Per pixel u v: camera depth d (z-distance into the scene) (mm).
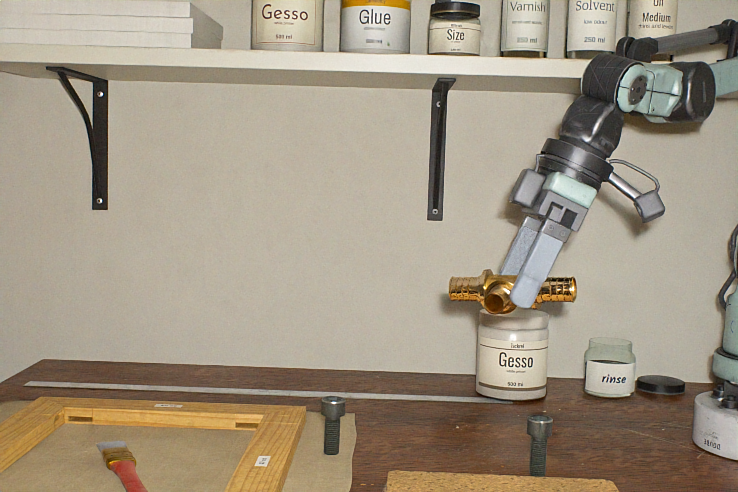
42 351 1374
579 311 1348
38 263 1362
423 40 1319
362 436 1009
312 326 1360
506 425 1070
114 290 1363
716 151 1323
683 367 1352
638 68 726
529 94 1322
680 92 779
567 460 948
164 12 1107
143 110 1338
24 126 1344
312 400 1155
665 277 1341
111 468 861
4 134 1346
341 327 1359
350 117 1331
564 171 726
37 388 1172
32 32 1115
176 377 1254
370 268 1350
